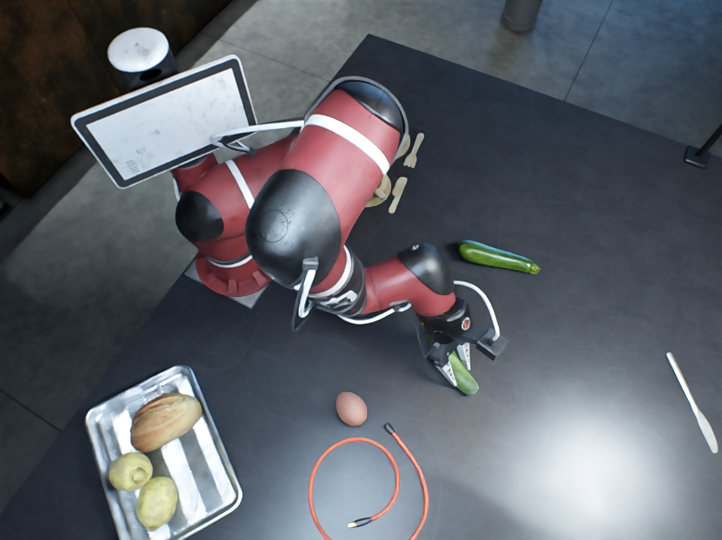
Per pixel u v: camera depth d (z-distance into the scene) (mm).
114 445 1031
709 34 2870
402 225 1270
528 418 1051
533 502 977
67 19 2148
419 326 1146
